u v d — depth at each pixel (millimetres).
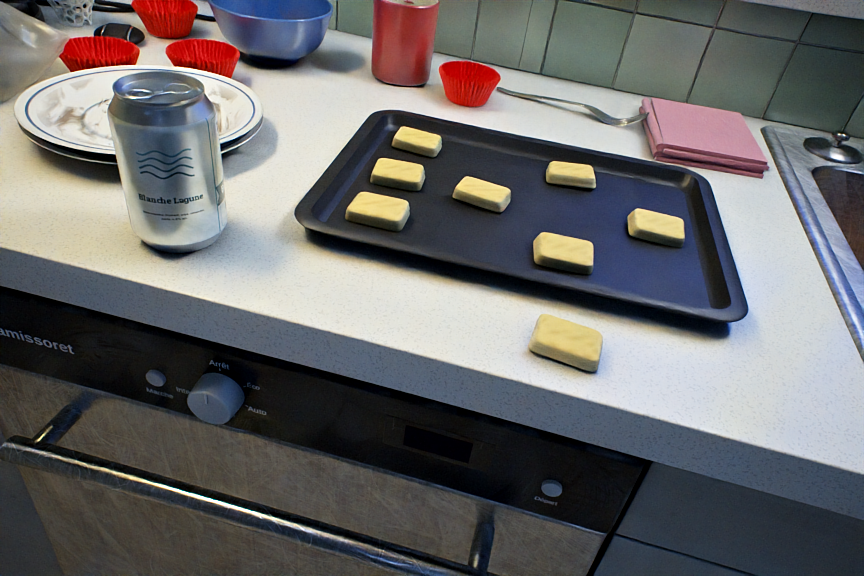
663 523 513
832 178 765
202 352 498
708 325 479
